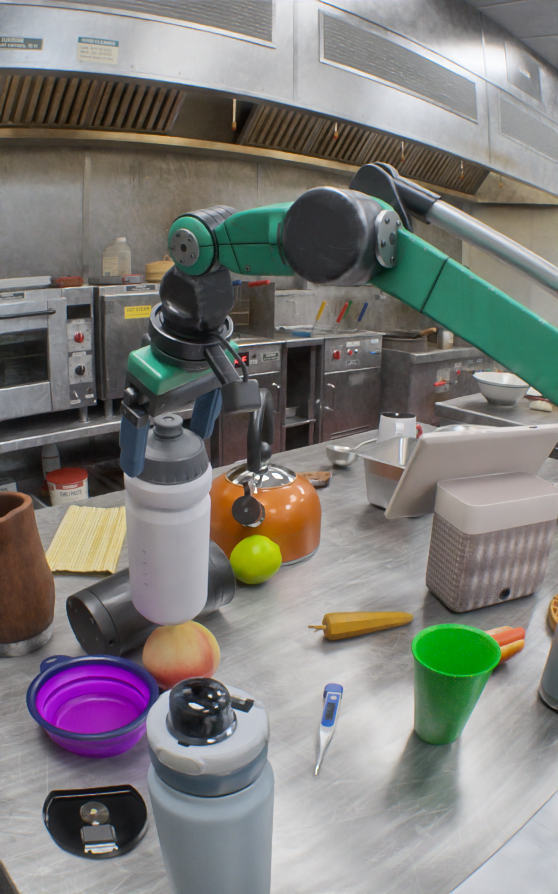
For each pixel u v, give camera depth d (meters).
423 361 3.544
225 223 0.333
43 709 0.519
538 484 0.758
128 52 1.766
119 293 2.521
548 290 0.285
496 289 0.273
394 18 2.511
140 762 0.489
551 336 0.257
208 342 0.392
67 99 2.568
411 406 3.626
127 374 0.417
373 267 0.294
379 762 0.493
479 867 0.342
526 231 4.895
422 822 0.415
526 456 0.794
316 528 0.910
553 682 0.533
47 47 1.579
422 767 0.482
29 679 0.593
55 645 0.661
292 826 0.420
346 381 3.499
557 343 0.256
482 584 0.726
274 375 3.141
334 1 2.253
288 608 0.767
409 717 0.554
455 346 4.254
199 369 0.408
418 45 2.663
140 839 0.394
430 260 0.288
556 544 0.927
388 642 0.688
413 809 0.431
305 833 0.412
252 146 3.466
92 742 0.465
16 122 2.516
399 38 2.565
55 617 0.721
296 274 0.325
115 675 0.573
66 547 0.896
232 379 0.386
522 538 0.725
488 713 0.548
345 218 0.278
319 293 4.175
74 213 3.017
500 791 0.438
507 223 5.029
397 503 0.797
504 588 0.741
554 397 0.263
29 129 2.549
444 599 0.751
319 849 0.394
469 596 0.725
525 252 0.288
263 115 3.295
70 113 2.684
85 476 2.689
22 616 0.613
